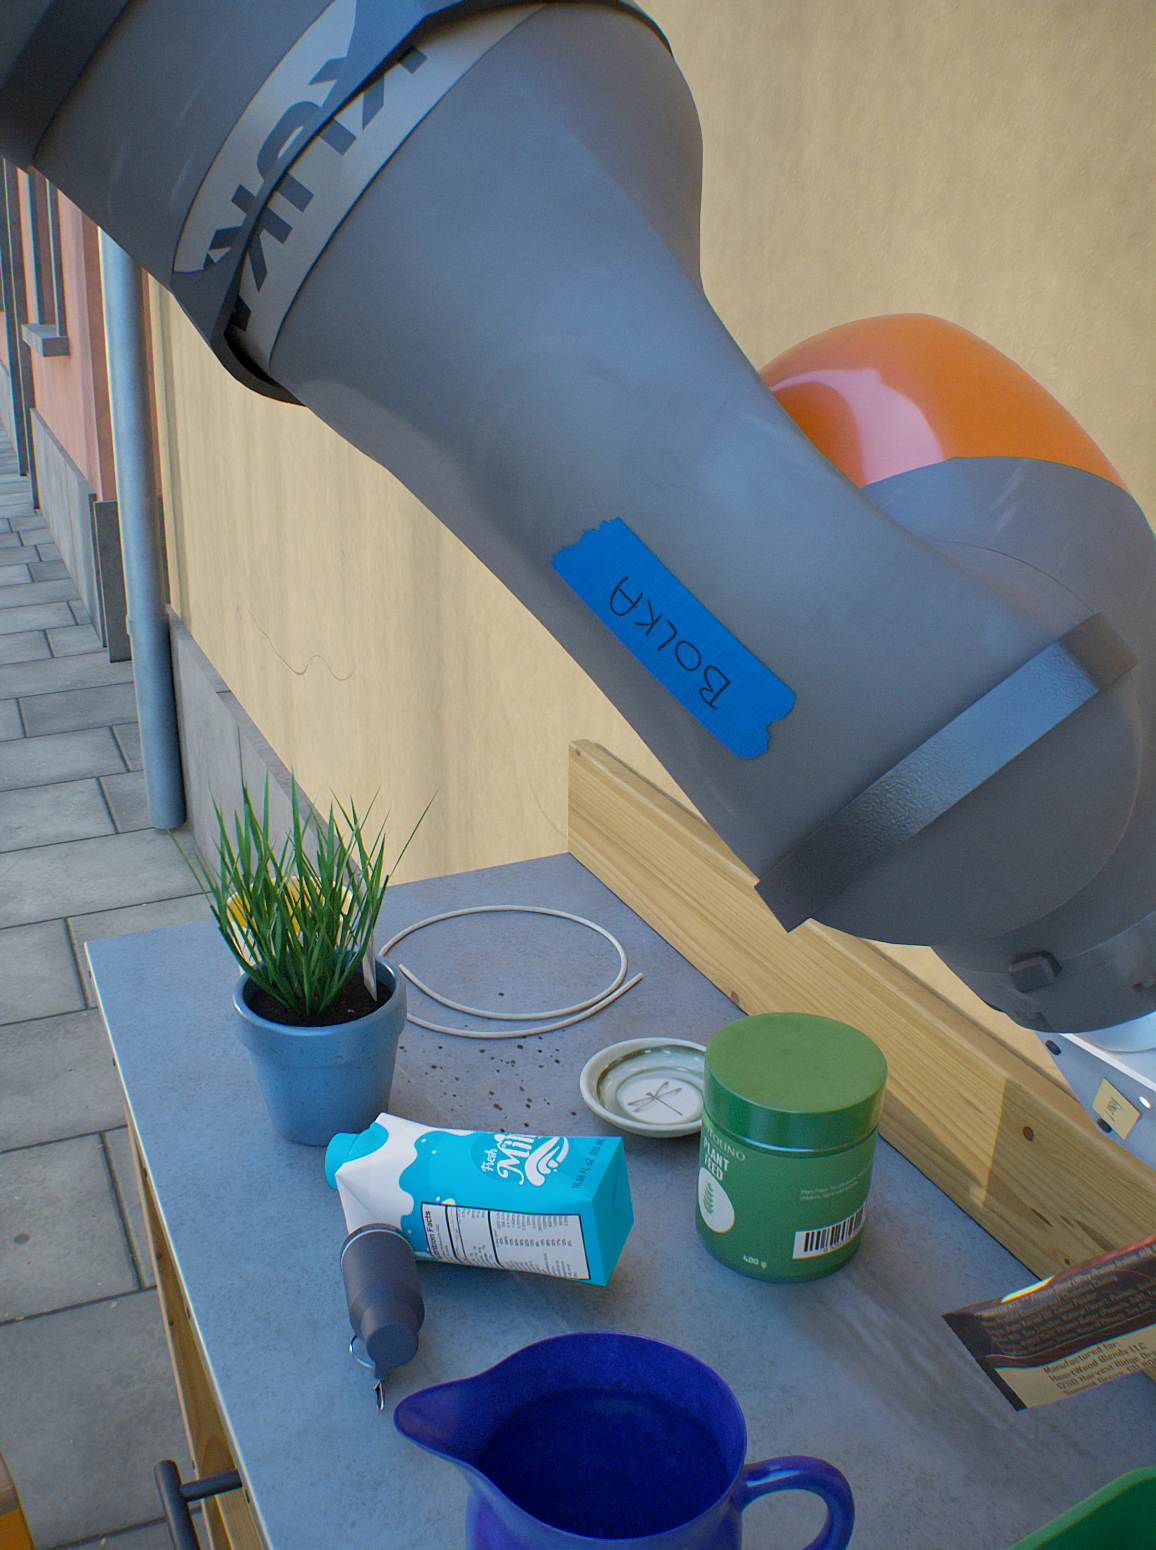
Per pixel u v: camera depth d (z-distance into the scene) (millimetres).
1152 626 315
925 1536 523
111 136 297
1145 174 529
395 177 289
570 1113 811
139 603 3015
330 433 1716
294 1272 677
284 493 1989
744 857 328
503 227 287
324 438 1746
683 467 282
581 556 297
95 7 273
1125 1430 570
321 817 2058
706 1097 672
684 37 830
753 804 310
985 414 320
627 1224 674
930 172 650
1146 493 563
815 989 829
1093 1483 544
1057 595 291
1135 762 292
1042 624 280
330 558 1800
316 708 1993
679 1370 477
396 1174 661
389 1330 559
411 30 275
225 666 2642
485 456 303
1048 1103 648
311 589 1919
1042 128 576
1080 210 566
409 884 1096
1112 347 565
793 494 279
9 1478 541
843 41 690
